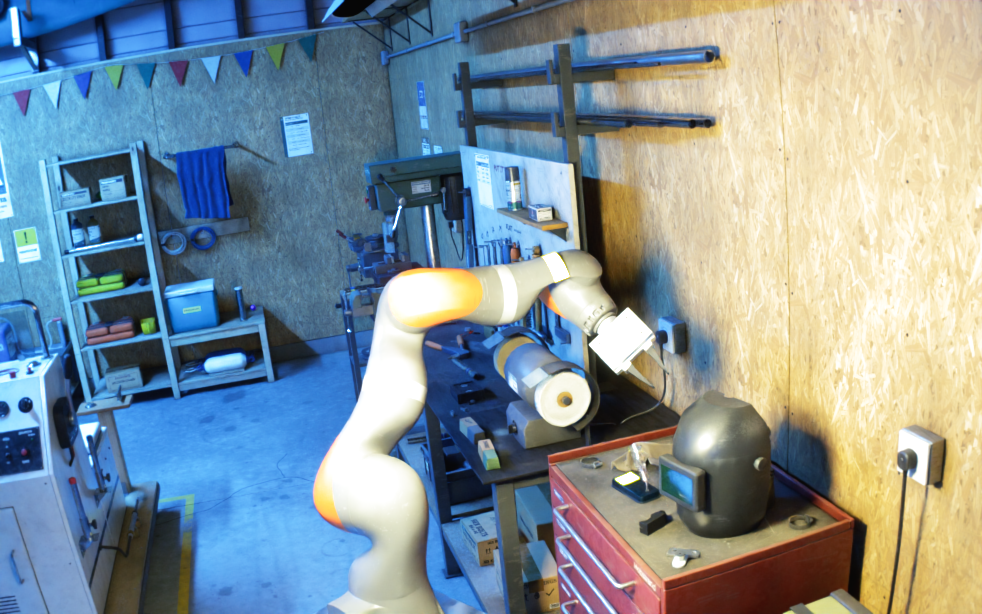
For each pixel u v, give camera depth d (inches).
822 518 70.09
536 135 134.44
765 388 82.11
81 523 113.33
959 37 49.66
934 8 51.21
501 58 144.39
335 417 209.44
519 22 132.42
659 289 101.88
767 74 72.40
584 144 116.41
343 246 256.72
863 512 68.76
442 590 131.83
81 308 237.04
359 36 244.05
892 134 58.35
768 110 73.44
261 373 239.26
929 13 51.79
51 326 237.38
